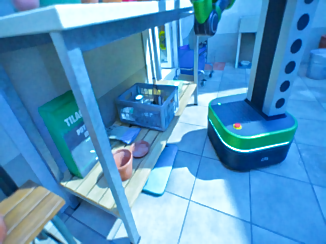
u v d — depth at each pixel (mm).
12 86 601
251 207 828
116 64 1212
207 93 1925
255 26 2137
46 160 745
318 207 792
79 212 914
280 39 795
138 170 816
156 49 1650
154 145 953
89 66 987
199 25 741
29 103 712
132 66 1405
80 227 847
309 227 730
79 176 810
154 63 1781
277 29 805
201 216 822
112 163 520
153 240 760
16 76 660
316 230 718
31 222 426
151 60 1710
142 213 870
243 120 981
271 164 1022
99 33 426
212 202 873
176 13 919
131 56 1375
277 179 935
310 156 1037
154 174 1034
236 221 784
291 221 757
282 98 905
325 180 898
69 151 721
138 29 589
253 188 909
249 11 2351
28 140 724
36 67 722
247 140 863
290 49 778
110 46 1133
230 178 978
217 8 757
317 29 2137
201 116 1551
